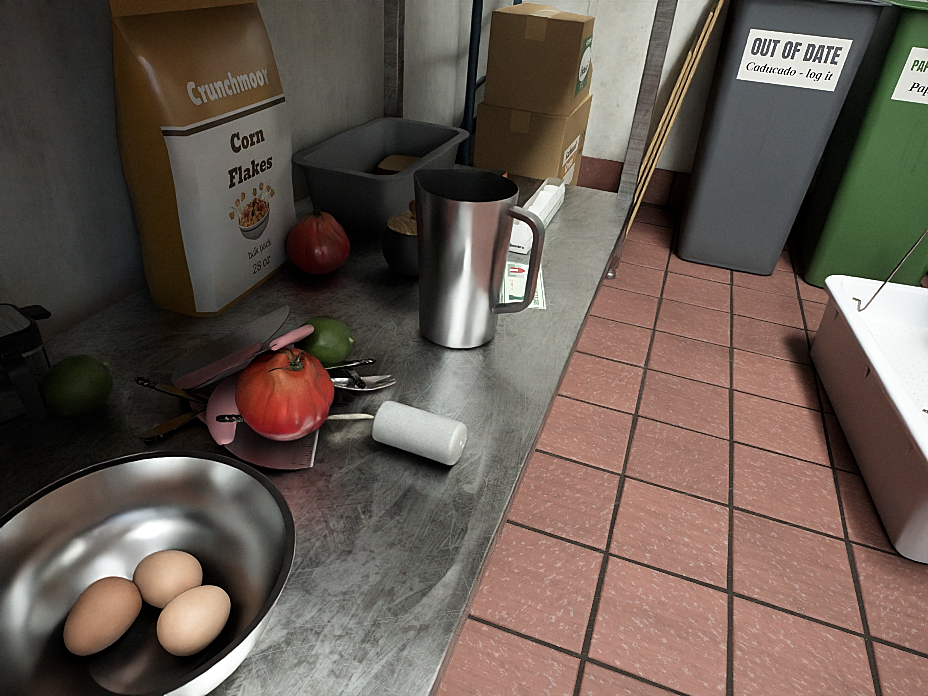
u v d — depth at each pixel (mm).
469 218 751
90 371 667
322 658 484
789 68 1370
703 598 794
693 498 939
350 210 1136
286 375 614
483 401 768
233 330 858
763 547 871
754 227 1566
